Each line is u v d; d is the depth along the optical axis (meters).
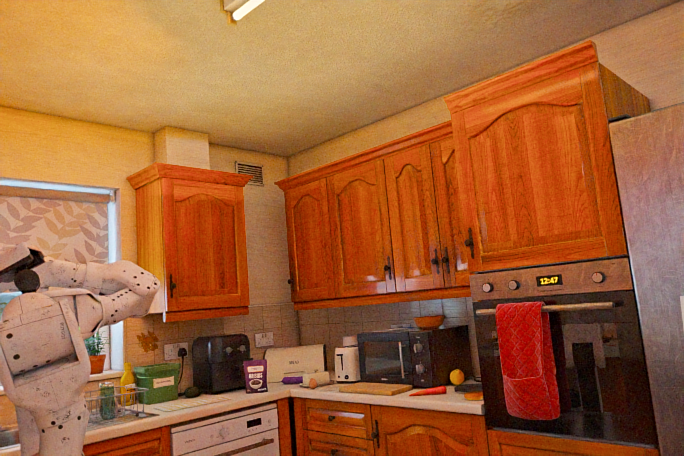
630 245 1.651
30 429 1.092
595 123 1.812
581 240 1.830
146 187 2.962
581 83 1.851
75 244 2.879
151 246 2.888
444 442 2.183
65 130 2.839
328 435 2.659
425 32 2.255
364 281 2.907
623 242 1.734
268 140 3.513
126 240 2.980
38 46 2.110
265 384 2.830
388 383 2.637
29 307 1.010
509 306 1.932
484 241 2.098
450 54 2.481
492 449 2.029
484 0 2.046
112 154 3.001
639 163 1.643
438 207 2.574
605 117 1.791
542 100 1.948
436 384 2.475
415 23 2.175
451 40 2.345
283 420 2.815
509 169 2.031
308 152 3.770
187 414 2.422
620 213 1.745
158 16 1.971
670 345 1.564
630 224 1.654
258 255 3.609
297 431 2.824
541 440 1.898
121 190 3.005
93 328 1.443
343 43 2.291
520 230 1.989
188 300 2.831
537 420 1.911
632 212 1.651
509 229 2.020
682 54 2.162
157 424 2.318
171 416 2.370
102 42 2.120
